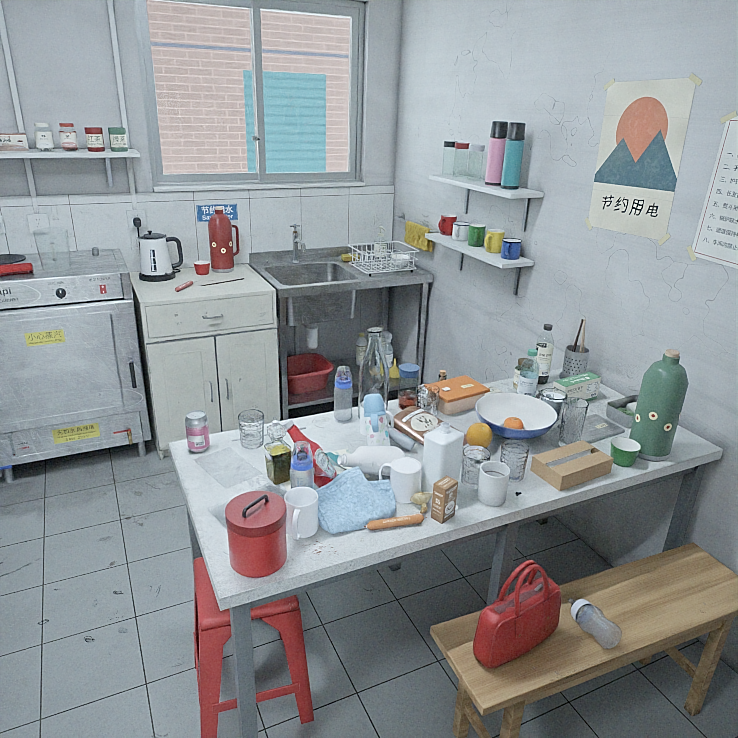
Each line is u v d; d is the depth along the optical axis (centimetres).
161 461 311.8
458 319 329.1
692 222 196.1
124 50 287.7
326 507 155.4
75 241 308.8
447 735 182.0
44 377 271.8
